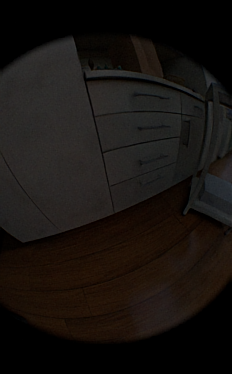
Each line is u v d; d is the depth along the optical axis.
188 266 0.345
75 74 0.193
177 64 0.294
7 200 0.365
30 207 0.439
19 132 0.248
